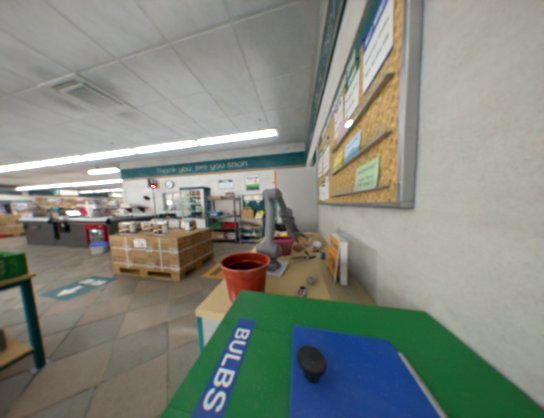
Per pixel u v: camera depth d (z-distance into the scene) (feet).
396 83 1.039
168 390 2.604
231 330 0.792
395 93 1.052
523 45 0.502
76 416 2.302
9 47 4.378
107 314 4.486
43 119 7.927
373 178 1.323
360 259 1.838
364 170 1.519
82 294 5.559
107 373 2.890
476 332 0.652
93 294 5.542
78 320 4.276
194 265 7.250
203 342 1.475
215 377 0.577
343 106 2.172
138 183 15.650
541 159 0.470
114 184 30.794
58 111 7.307
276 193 2.259
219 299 1.593
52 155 13.288
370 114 1.404
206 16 3.768
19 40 4.214
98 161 15.308
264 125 9.056
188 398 0.517
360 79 1.600
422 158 0.911
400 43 0.993
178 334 3.731
